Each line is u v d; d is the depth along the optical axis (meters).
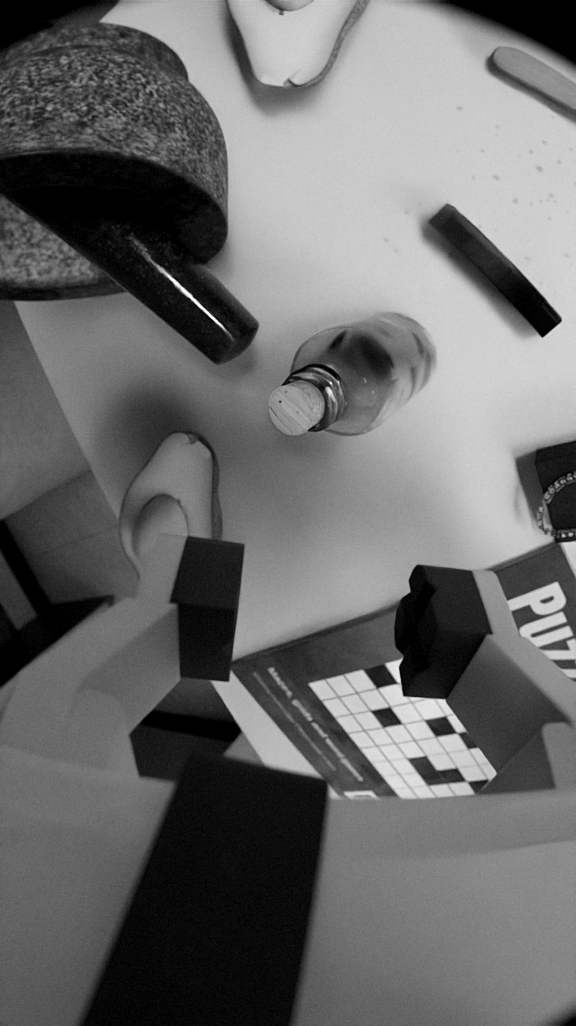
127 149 0.117
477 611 0.074
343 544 0.286
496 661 0.069
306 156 0.183
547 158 0.132
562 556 0.211
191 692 2.003
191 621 0.072
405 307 0.202
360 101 0.155
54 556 2.087
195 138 0.136
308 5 0.112
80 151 0.109
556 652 0.235
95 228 0.164
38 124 0.102
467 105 0.135
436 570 0.081
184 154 0.133
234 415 0.282
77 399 0.348
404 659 0.084
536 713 0.063
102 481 0.378
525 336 0.179
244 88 0.173
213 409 0.287
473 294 0.182
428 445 0.229
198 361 0.276
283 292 0.228
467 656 0.074
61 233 0.170
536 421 0.195
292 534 0.302
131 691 0.067
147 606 0.068
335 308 0.219
